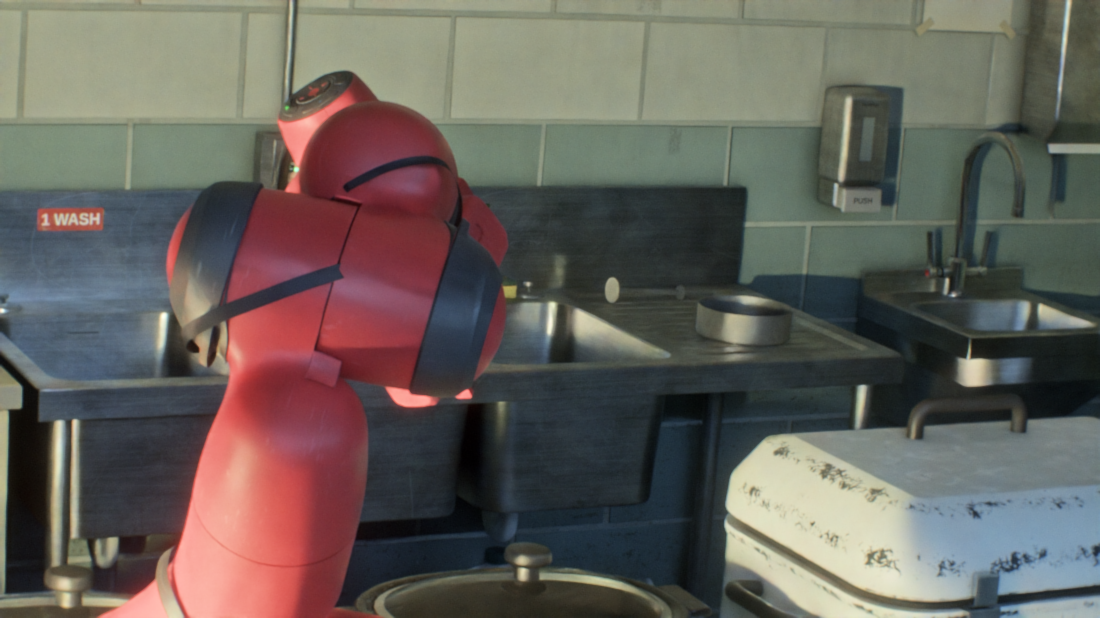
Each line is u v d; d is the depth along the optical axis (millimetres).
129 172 4636
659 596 2618
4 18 4471
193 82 4648
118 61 4578
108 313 4549
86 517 4126
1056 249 5568
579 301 4965
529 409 4423
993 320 5398
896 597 2562
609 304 4959
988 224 5477
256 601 1694
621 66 5013
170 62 4621
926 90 5332
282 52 4709
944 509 2588
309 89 2111
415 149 1718
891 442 2812
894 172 5340
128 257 4646
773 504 2730
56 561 4099
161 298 4689
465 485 4507
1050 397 5206
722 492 5330
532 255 4997
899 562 2556
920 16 5286
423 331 1645
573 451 4483
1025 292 5489
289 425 1622
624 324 4794
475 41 4869
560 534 5185
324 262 1639
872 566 2571
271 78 4711
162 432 4144
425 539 5059
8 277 4556
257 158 4710
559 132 4988
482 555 5118
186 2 4609
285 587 1687
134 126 4619
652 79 5050
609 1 4972
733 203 5165
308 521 1650
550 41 4936
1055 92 5322
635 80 5033
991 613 2577
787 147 5215
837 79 5233
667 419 5235
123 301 4642
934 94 5343
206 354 1657
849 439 2812
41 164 4558
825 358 4610
